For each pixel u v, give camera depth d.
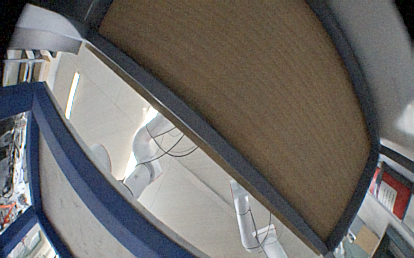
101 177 0.187
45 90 0.146
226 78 0.284
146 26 0.250
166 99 0.255
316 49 0.256
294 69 0.274
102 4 0.192
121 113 1.946
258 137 0.313
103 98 1.872
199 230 2.422
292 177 0.336
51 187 0.203
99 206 0.164
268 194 0.301
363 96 0.238
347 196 0.358
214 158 0.324
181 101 0.256
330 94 0.282
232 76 0.283
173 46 0.266
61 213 0.220
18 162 0.453
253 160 0.326
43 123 0.130
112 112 1.935
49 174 0.194
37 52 0.118
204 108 0.299
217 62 0.276
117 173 2.179
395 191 0.196
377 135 0.251
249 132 0.311
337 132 0.306
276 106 0.296
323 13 0.192
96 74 1.761
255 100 0.294
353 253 0.675
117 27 0.243
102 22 0.232
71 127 0.180
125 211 0.187
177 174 2.180
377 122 0.256
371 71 0.182
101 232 0.222
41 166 0.190
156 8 0.239
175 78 0.283
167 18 0.248
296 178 0.337
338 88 0.276
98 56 0.257
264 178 0.299
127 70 0.238
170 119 0.304
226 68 0.279
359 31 0.147
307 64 0.268
